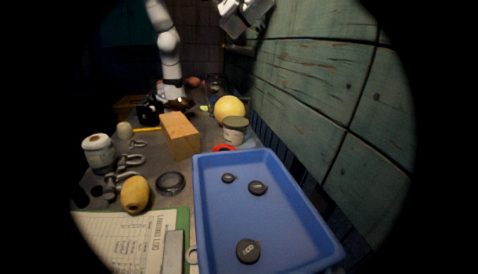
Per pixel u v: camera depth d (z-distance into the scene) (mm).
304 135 412
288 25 436
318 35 330
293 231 335
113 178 400
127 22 1349
